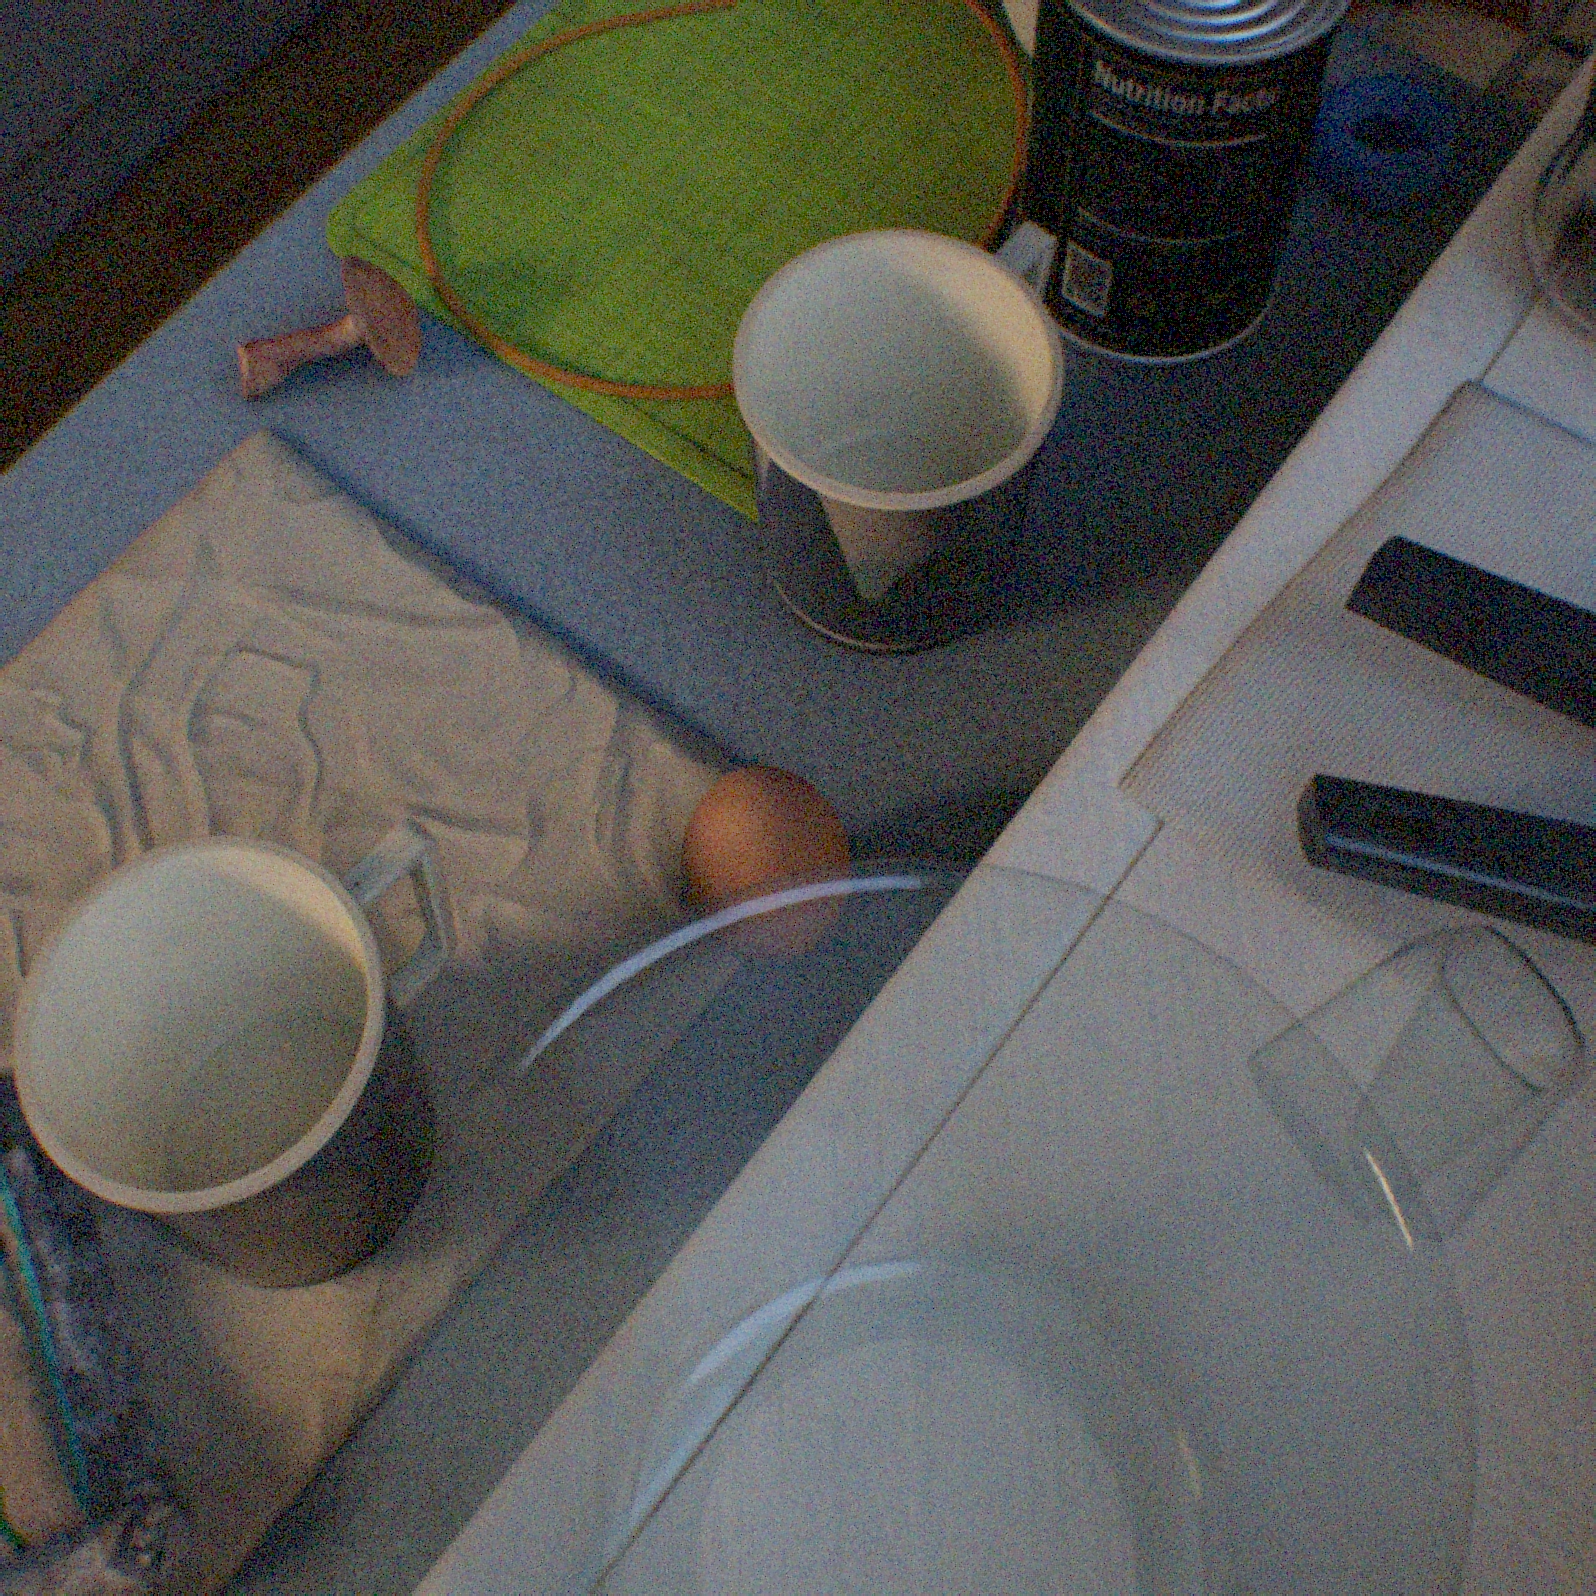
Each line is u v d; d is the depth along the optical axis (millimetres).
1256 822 355
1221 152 523
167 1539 444
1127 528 574
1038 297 510
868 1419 313
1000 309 523
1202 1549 301
